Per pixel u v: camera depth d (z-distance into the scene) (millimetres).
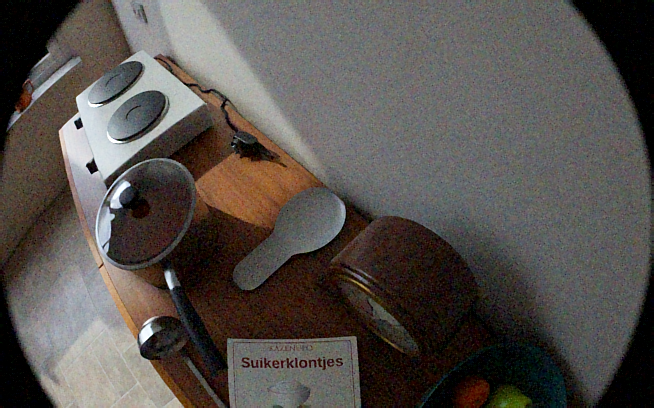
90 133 492
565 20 102
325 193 497
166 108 511
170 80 559
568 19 100
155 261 333
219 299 428
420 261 250
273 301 431
